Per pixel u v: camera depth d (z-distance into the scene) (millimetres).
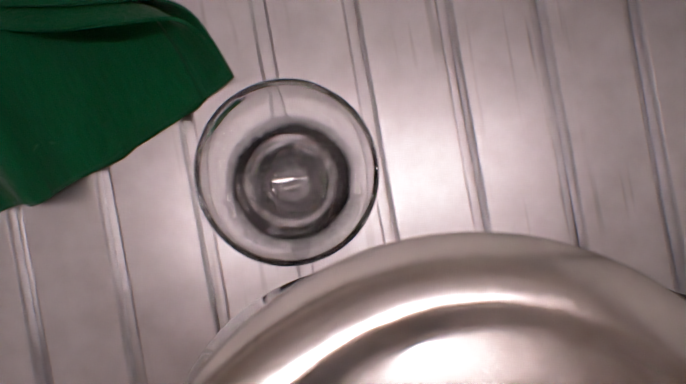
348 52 354
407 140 354
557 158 356
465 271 51
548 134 355
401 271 50
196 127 354
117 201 354
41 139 326
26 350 353
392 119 354
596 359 51
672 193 356
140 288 354
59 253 354
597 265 53
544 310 51
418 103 355
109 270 354
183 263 354
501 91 355
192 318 354
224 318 366
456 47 357
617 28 355
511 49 355
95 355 354
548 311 51
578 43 355
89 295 354
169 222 354
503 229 355
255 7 366
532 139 355
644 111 367
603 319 52
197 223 355
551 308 51
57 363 353
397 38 355
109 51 347
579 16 355
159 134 354
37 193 322
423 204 354
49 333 354
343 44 354
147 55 350
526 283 51
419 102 355
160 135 354
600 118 355
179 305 354
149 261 354
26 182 318
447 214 354
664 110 355
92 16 315
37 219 354
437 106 355
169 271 354
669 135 355
